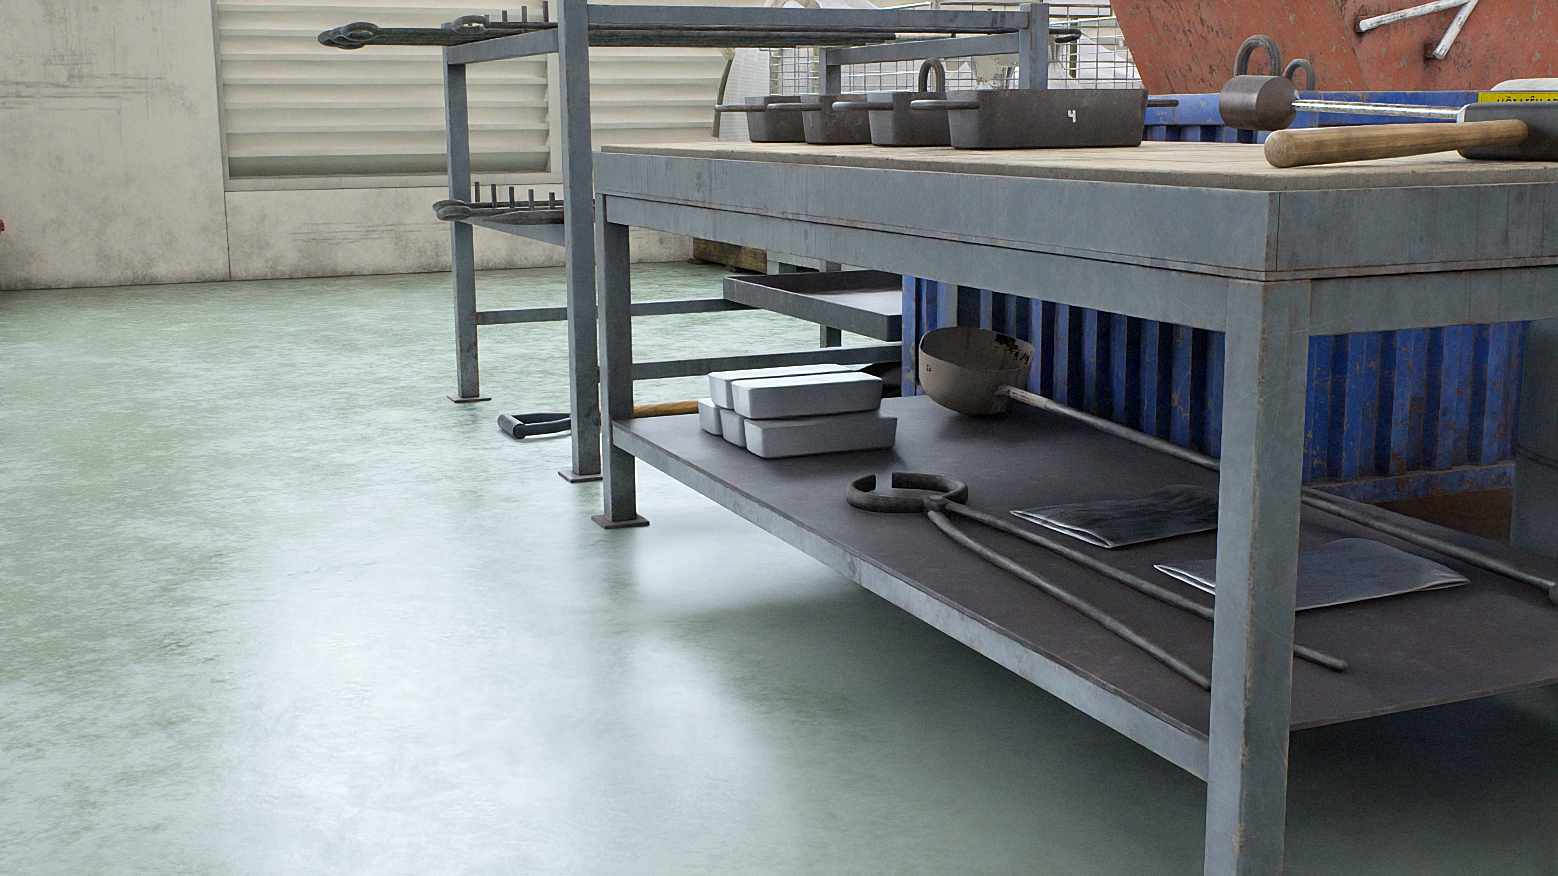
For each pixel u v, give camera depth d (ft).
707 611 6.870
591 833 4.762
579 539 8.053
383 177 21.505
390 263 21.597
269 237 20.972
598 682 6.025
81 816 4.915
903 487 6.608
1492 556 5.329
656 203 7.344
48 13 19.608
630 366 8.200
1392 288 3.824
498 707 5.781
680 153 7.058
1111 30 25.432
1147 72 16.214
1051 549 5.626
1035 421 8.071
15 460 10.046
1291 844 4.651
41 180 19.874
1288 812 4.862
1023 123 6.058
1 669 6.235
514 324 16.341
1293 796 4.974
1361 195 3.725
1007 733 5.495
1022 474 6.900
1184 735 4.096
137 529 8.333
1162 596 5.065
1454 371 7.295
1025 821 4.815
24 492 9.184
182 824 4.852
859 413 7.537
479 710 5.753
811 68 20.292
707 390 12.346
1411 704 4.223
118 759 5.348
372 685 6.017
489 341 15.130
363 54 21.196
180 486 9.296
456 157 11.684
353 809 4.943
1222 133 7.184
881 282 13.079
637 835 4.745
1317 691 4.306
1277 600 3.826
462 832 4.777
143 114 20.179
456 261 11.807
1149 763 5.233
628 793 5.039
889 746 5.392
